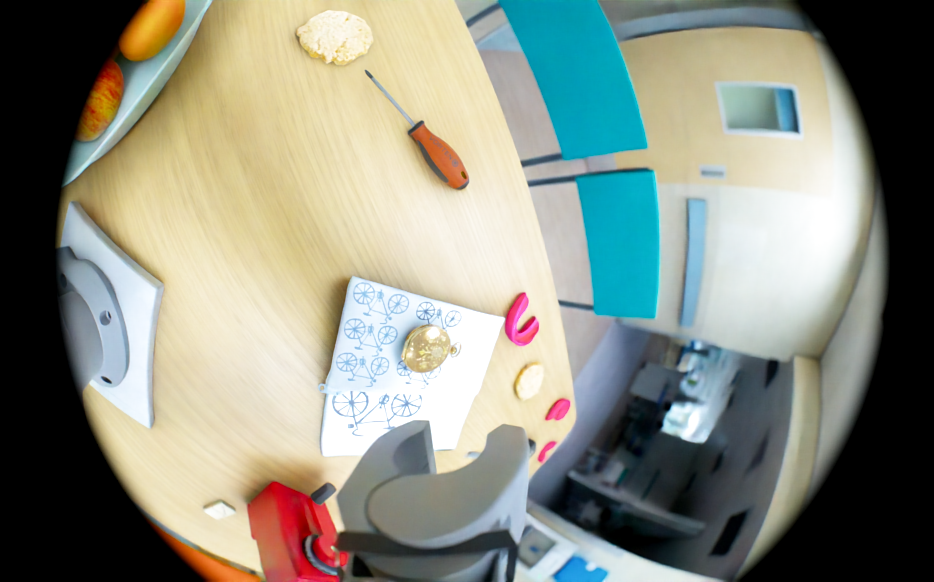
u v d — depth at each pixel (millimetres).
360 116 184
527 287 345
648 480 4143
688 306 1821
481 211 280
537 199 1497
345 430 193
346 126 179
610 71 379
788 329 953
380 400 219
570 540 892
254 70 114
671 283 1930
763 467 682
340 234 191
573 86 443
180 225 101
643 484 4119
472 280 283
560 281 1760
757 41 360
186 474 69
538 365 376
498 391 338
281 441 157
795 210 725
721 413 3551
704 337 1808
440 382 254
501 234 303
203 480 83
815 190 467
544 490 2564
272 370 158
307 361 179
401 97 204
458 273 270
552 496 2932
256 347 150
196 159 102
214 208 120
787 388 975
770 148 678
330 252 187
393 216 219
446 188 249
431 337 224
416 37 198
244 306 143
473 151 263
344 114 175
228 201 128
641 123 409
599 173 577
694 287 1704
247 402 140
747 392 2402
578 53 389
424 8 193
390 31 179
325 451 177
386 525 54
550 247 1632
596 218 621
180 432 83
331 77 160
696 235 1516
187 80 73
